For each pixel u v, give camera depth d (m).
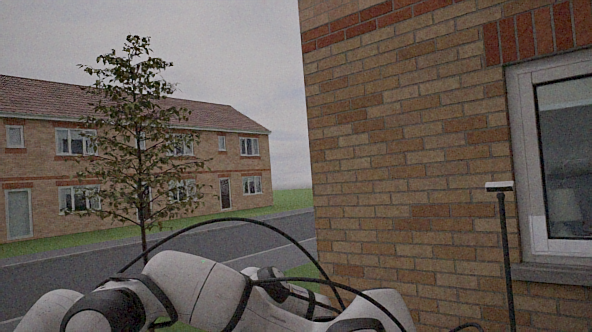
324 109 2.599
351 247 2.493
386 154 2.332
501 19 1.934
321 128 2.622
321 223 2.634
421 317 2.217
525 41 1.869
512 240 1.921
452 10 2.075
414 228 2.231
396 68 2.278
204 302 0.624
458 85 2.064
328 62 2.571
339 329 0.642
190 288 0.627
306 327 0.751
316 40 2.632
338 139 2.540
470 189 2.041
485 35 1.977
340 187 2.534
